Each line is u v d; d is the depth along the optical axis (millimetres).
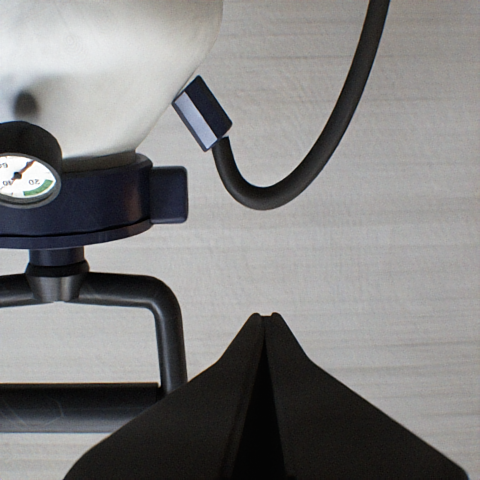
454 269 750
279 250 755
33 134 446
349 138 740
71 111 477
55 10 442
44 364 775
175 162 748
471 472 772
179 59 493
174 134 745
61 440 783
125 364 772
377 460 115
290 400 137
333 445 121
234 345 162
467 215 744
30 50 447
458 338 757
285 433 127
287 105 739
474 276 750
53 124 481
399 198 744
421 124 736
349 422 128
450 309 754
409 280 752
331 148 527
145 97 496
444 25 725
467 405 764
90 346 771
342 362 763
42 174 460
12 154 440
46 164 447
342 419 129
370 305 756
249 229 753
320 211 749
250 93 739
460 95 732
